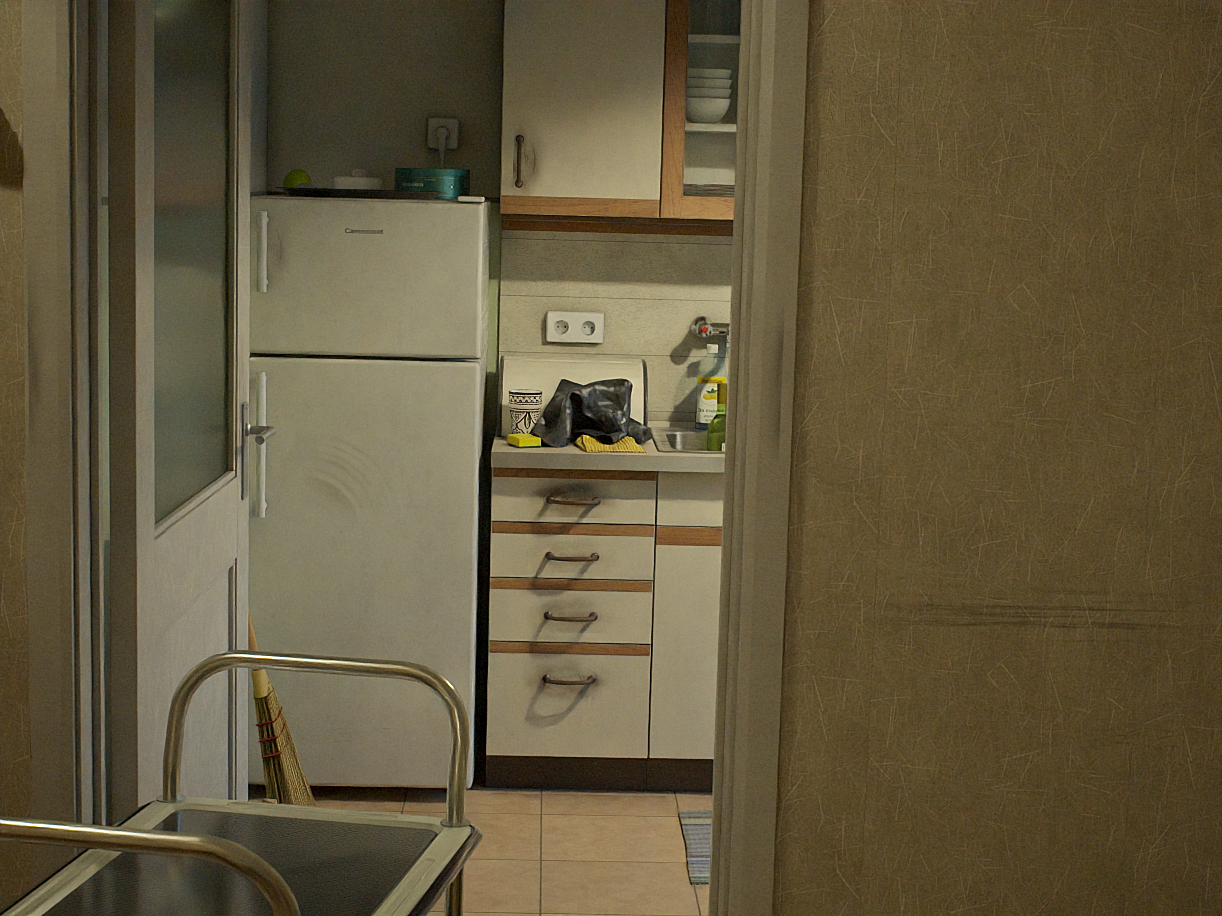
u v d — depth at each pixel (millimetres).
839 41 2705
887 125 2723
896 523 2799
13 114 2686
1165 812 2869
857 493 2791
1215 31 2718
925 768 2849
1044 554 2811
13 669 2790
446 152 5314
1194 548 2817
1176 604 2827
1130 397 2784
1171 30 2717
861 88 2715
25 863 2829
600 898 4282
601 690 4953
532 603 4917
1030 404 2782
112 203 2857
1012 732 2846
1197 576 2823
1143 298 2766
